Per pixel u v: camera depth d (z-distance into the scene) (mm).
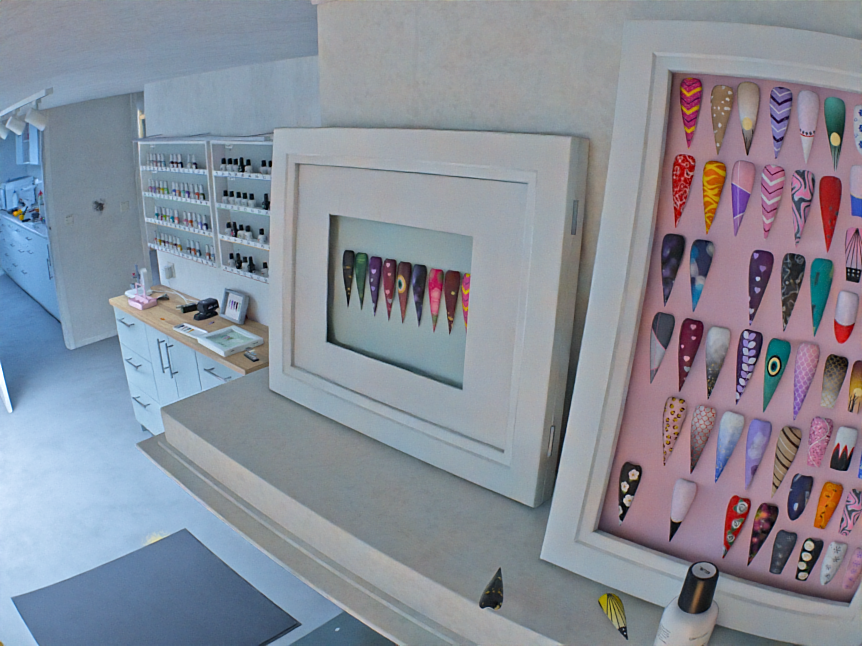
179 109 3230
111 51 1122
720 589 356
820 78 319
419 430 574
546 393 484
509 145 479
